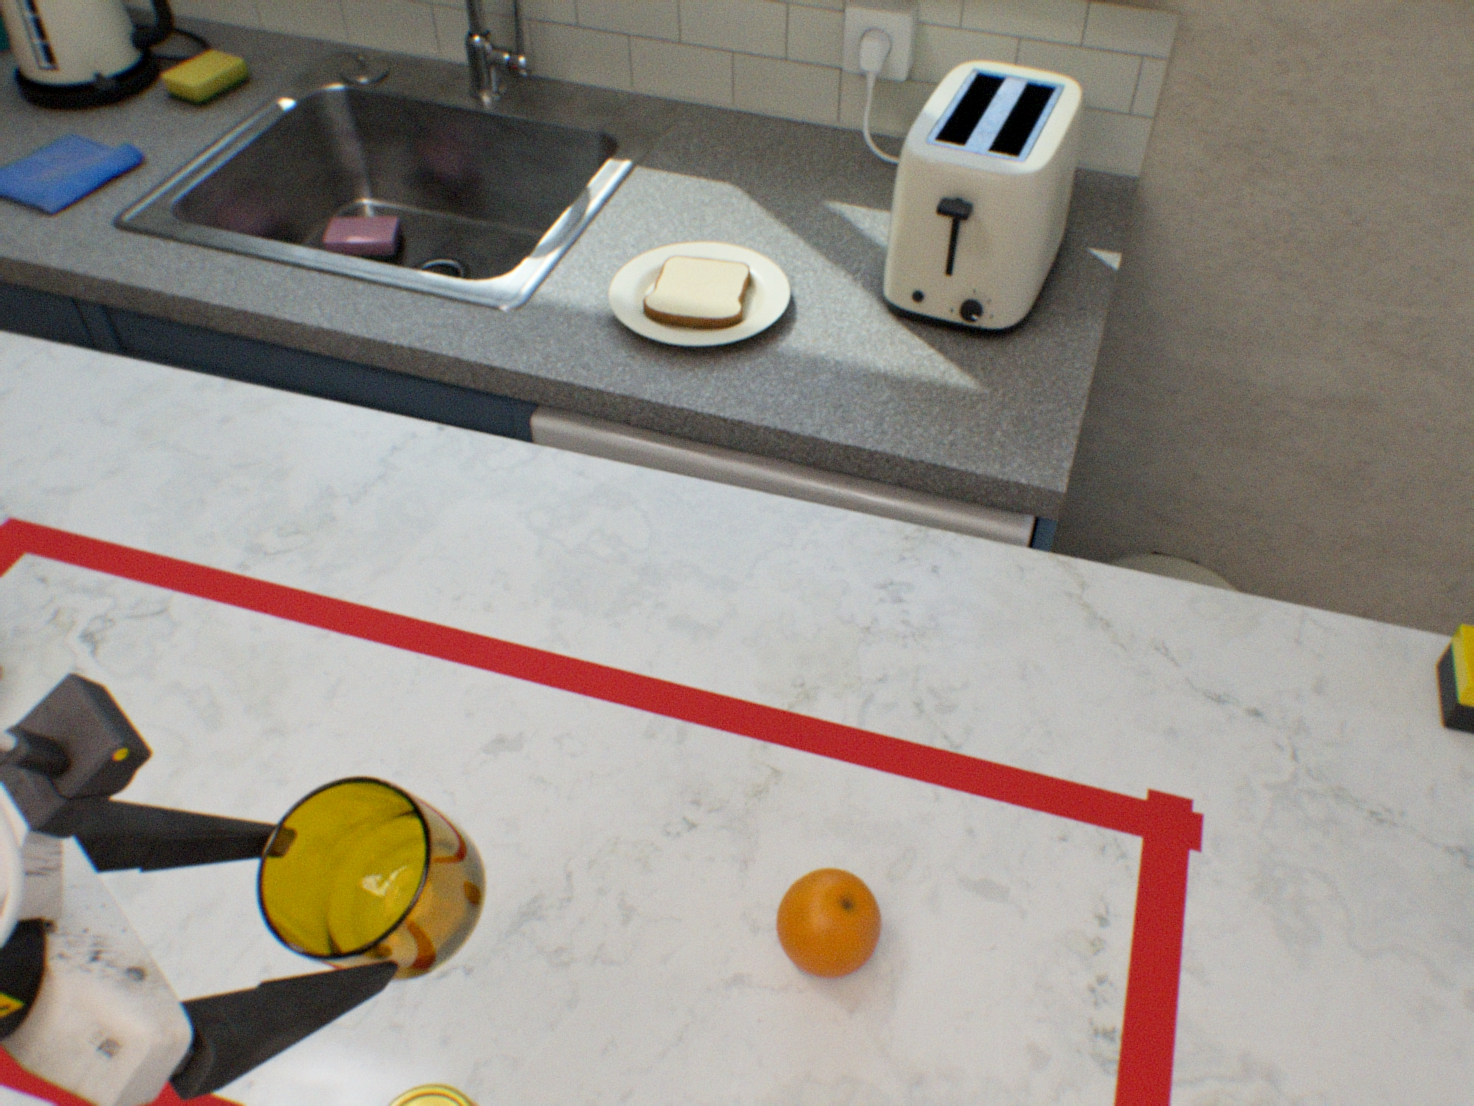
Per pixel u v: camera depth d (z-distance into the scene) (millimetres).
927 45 1588
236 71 1726
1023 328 1375
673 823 931
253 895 885
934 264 1316
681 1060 808
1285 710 1013
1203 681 1032
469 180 1784
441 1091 690
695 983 845
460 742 979
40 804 371
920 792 953
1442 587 1924
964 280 1315
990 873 906
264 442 1222
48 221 1496
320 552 1120
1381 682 1034
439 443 1225
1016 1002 839
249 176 1650
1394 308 1642
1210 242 1659
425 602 1080
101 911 429
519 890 891
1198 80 1522
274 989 459
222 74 1707
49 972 398
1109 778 964
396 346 1342
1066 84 1370
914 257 1321
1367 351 1696
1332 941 873
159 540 1127
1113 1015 833
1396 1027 830
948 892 895
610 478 1194
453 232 1804
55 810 370
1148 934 874
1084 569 1119
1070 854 918
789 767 967
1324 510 1895
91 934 418
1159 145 1591
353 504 1163
